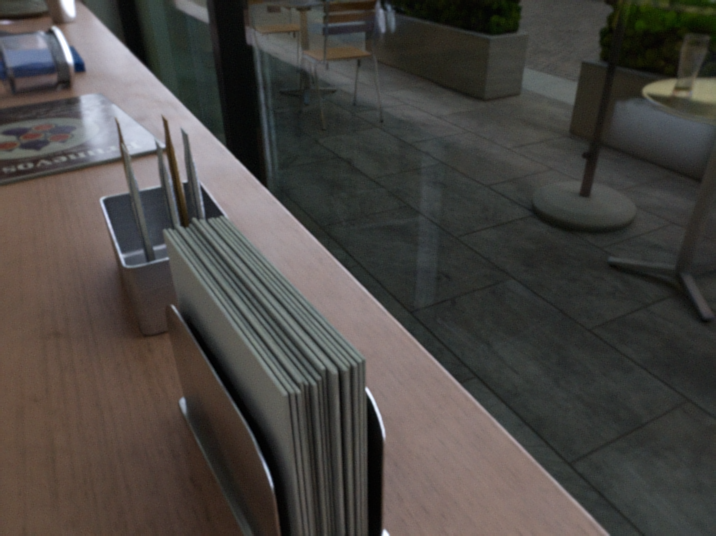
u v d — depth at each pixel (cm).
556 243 259.3
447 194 306.0
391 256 250.8
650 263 233.6
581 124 378.3
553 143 372.8
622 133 352.4
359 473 20.0
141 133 66.1
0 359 33.0
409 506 24.5
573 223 266.9
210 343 22.8
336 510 20.3
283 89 483.3
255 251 23.2
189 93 488.1
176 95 483.5
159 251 43.2
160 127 69.5
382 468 20.6
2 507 24.7
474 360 191.6
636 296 222.8
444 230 271.8
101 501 24.9
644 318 210.6
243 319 19.2
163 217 42.8
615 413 170.7
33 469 26.4
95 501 24.9
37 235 46.0
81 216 48.8
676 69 321.2
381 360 32.6
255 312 19.8
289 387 16.3
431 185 316.5
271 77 534.3
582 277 234.8
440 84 504.9
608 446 160.1
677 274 226.5
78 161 58.6
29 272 41.1
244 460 20.1
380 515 22.1
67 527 23.8
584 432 164.5
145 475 26.0
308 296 38.2
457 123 410.6
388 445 27.4
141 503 24.8
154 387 30.9
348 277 40.2
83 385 31.1
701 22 302.6
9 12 143.3
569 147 366.1
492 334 203.4
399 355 33.0
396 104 453.6
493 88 457.1
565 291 226.2
